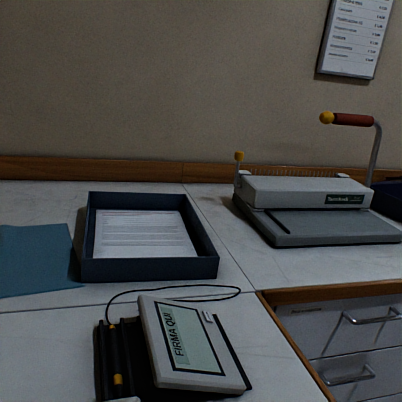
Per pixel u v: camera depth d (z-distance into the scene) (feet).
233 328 1.971
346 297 2.545
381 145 4.763
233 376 1.591
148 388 1.507
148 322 1.684
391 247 3.178
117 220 2.958
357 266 2.785
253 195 3.230
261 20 3.735
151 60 3.567
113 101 3.602
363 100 4.435
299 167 4.451
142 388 1.535
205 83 3.802
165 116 3.806
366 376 2.823
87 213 2.672
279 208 3.317
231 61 3.798
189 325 1.794
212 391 1.508
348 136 4.562
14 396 1.448
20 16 3.132
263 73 3.945
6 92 3.307
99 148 3.728
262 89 4.008
